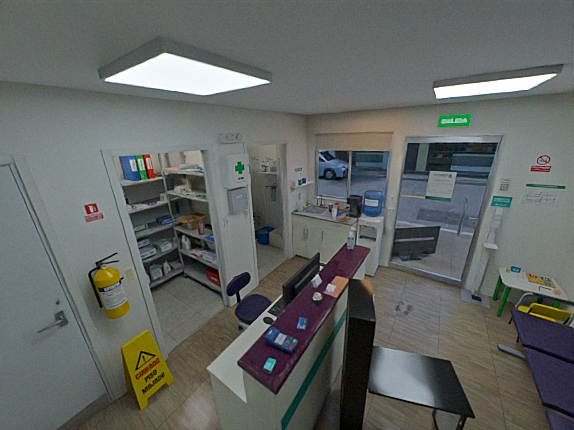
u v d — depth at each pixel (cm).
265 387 105.1
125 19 62.6
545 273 265.0
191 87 129.3
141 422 178.2
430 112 283.2
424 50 93.4
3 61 91.7
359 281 156.6
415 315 274.1
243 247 299.2
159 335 217.6
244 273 240.6
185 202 362.4
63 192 146.0
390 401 187.2
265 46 84.3
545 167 240.5
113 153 163.7
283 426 119.4
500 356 221.6
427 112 285.0
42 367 151.5
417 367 156.3
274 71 117.3
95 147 155.6
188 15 61.5
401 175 323.5
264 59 98.5
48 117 135.2
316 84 150.5
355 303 136.4
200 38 75.9
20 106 125.7
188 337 253.1
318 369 155.0
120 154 167.4
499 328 252.8
